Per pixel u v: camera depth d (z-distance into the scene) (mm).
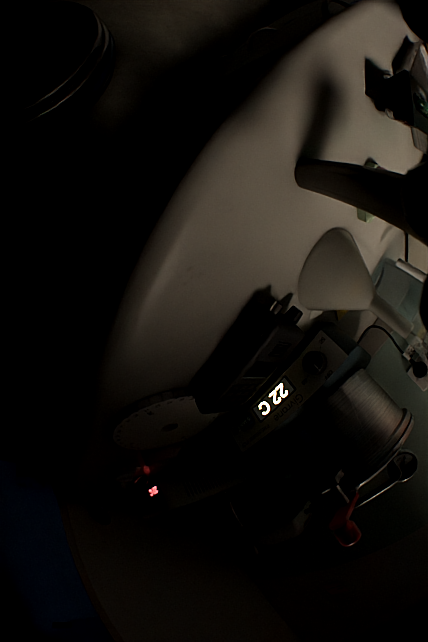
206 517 657
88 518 423
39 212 618
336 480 150
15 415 1135
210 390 191
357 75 63
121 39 250
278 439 325
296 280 189
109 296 360
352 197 87
